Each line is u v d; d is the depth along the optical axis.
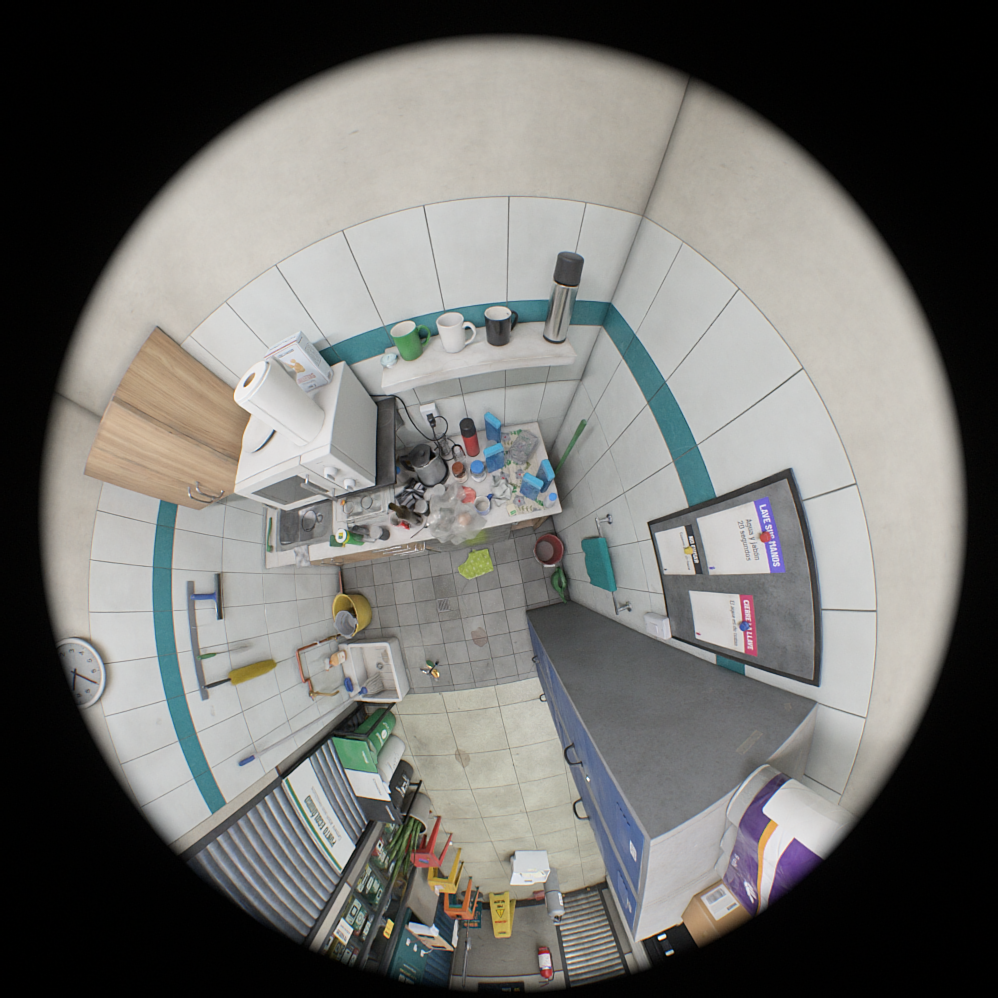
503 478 1.185
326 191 0.150
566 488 1.518
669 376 0.469
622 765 0.258
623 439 0.764
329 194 0.159
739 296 0.205
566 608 1.595
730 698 0.283
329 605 1.633
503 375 0.874
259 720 0.636
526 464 1.203
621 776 0.235
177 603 0.437
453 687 1.701
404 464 1.054
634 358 0.575
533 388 0.985
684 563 0.542
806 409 0.172
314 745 0.900
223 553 0.769
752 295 0.182
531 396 1.040
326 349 0.529
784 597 0.243
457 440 1.236
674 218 0.220
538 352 0.598
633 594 0.863
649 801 0.167
